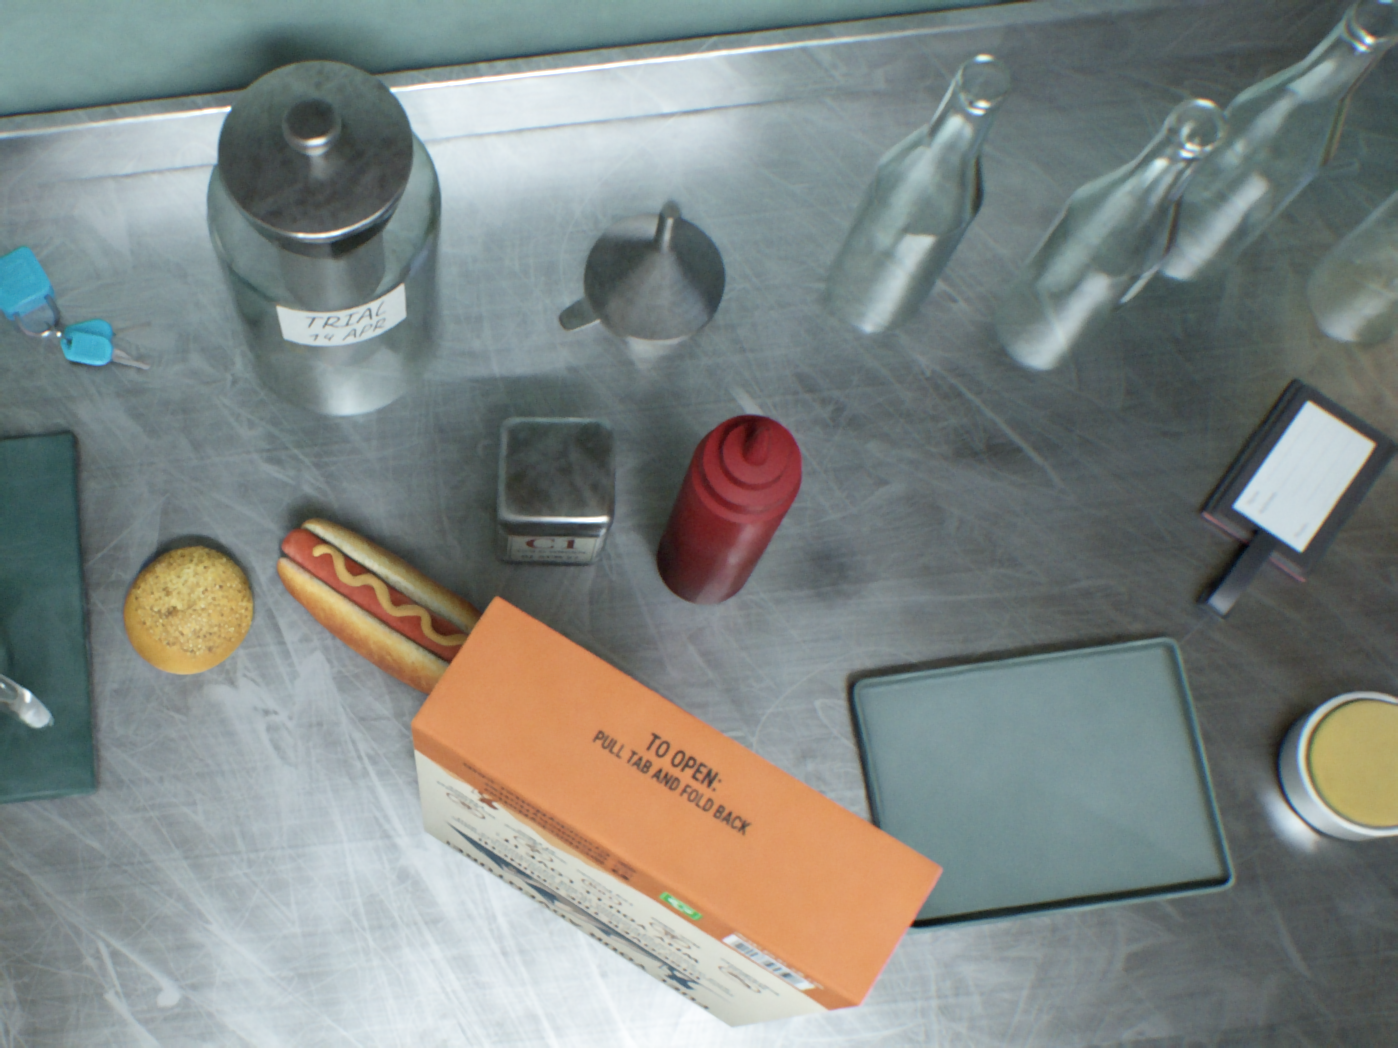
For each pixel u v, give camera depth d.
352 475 1.023
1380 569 0.979
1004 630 0.982
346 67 0.852
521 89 1.021
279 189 0.836
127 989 0.963
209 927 0.968
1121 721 0.963
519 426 0.940
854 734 0.973
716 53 1.005
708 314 1.021
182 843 0.980
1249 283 1.020
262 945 0.965
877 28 1.003
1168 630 0.977
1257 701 0.966
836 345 1.025
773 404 1.019
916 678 0.971
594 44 1.012
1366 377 1.004
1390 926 0.935
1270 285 1.019
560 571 1.003
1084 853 0.948
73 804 0.988
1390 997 0.927
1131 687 0.967
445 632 0.949
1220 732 0.963
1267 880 0.944
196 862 0.977
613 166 1.058
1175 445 1.001
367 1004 0.954
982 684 0.972
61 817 0.986
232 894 0.972
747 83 1.037
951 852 0.952
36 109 1.023
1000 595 0.987
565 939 0.957
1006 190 1.041
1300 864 0.945
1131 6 0.998
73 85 1.003
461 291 1.045
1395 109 1.040
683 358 1.028
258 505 1.022
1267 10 1.011
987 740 0.965
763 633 0.989
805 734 0.975
